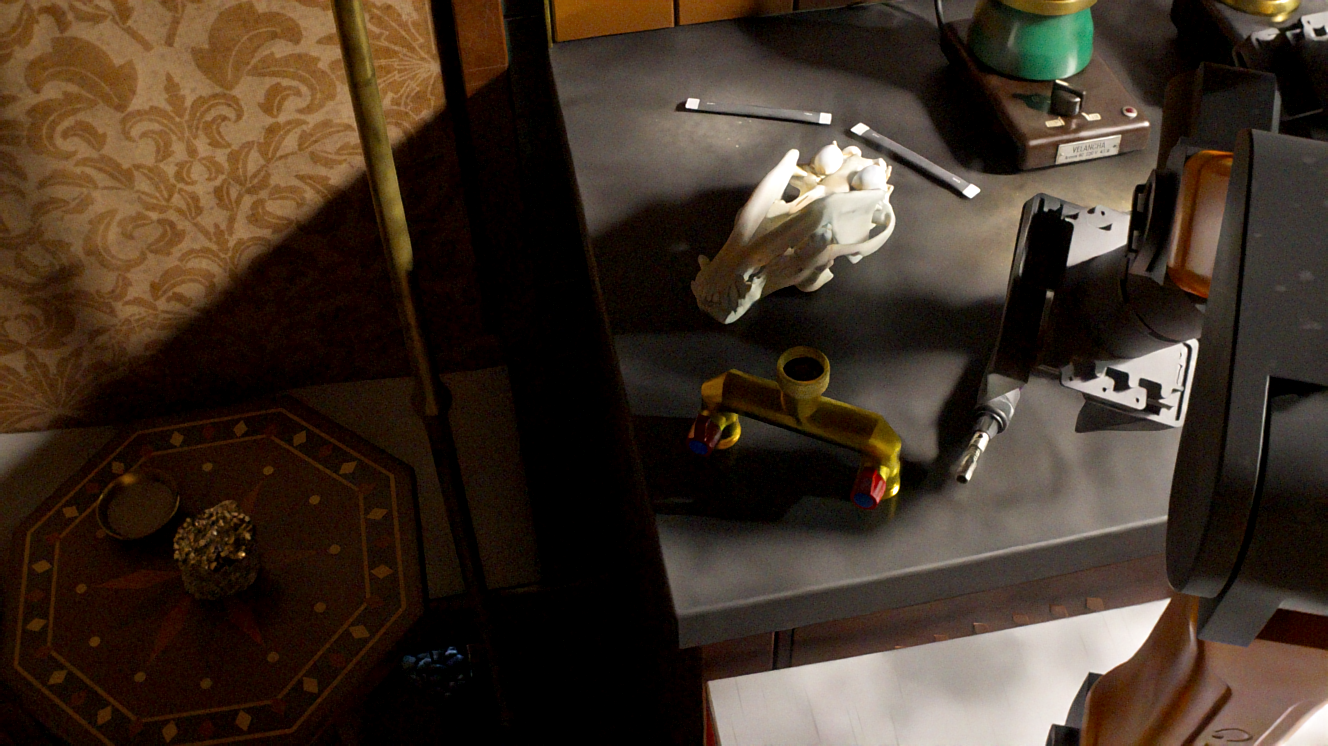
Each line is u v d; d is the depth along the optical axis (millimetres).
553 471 1592
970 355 930
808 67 1138
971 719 727
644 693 1600
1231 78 628
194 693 1151
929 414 898
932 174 1042
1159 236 576
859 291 970
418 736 1553
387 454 1318
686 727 1087
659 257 995
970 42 1087
